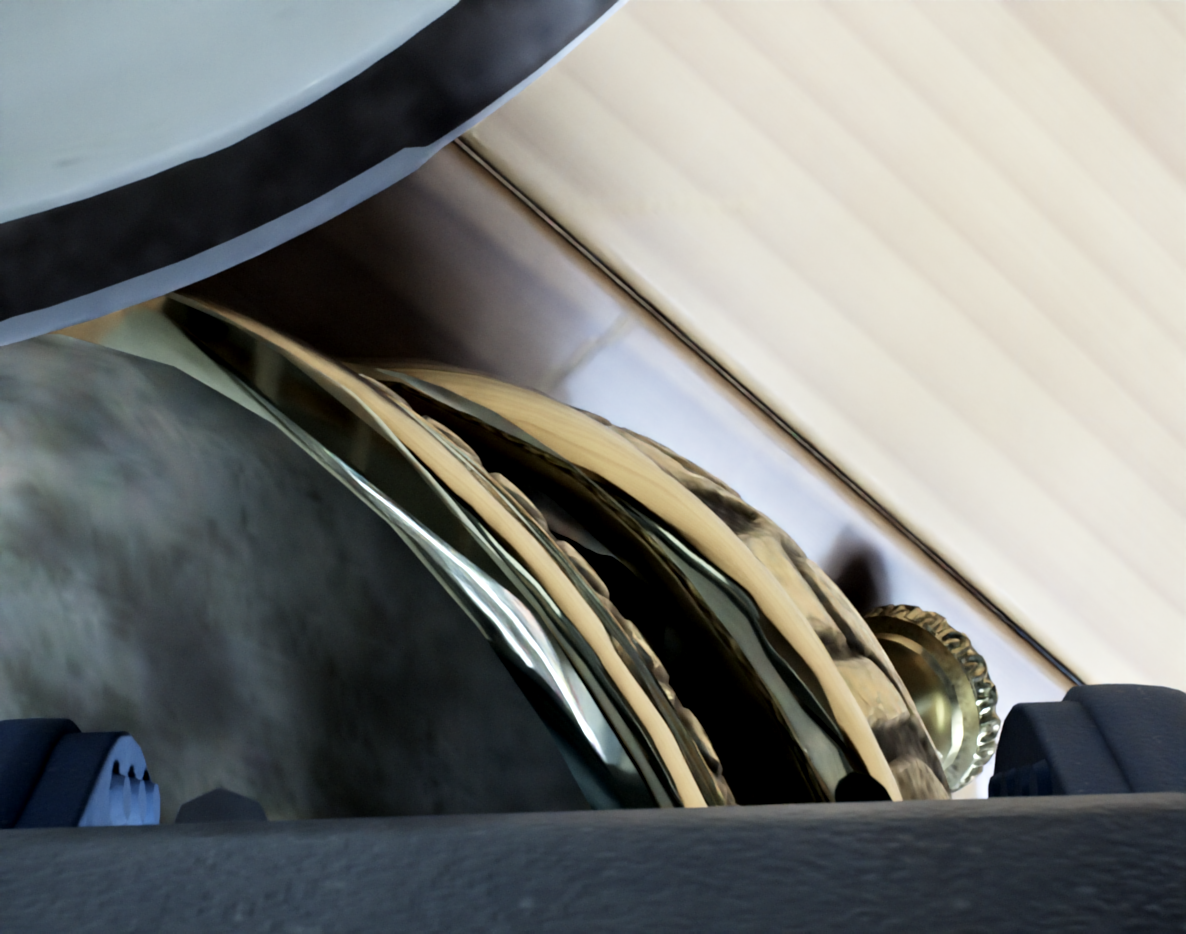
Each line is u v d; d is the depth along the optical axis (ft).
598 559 0.521
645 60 0.615
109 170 0.349
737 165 0.631
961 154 0.648
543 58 0.360
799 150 0.635
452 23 0.354
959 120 0.645
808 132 0.634
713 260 0.638
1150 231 0.672
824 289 0.650
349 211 0.606
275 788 0.512
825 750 0.449
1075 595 0.706
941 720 0.654
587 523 0.469
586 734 0.382
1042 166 0.656
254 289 0.606
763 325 0.649
